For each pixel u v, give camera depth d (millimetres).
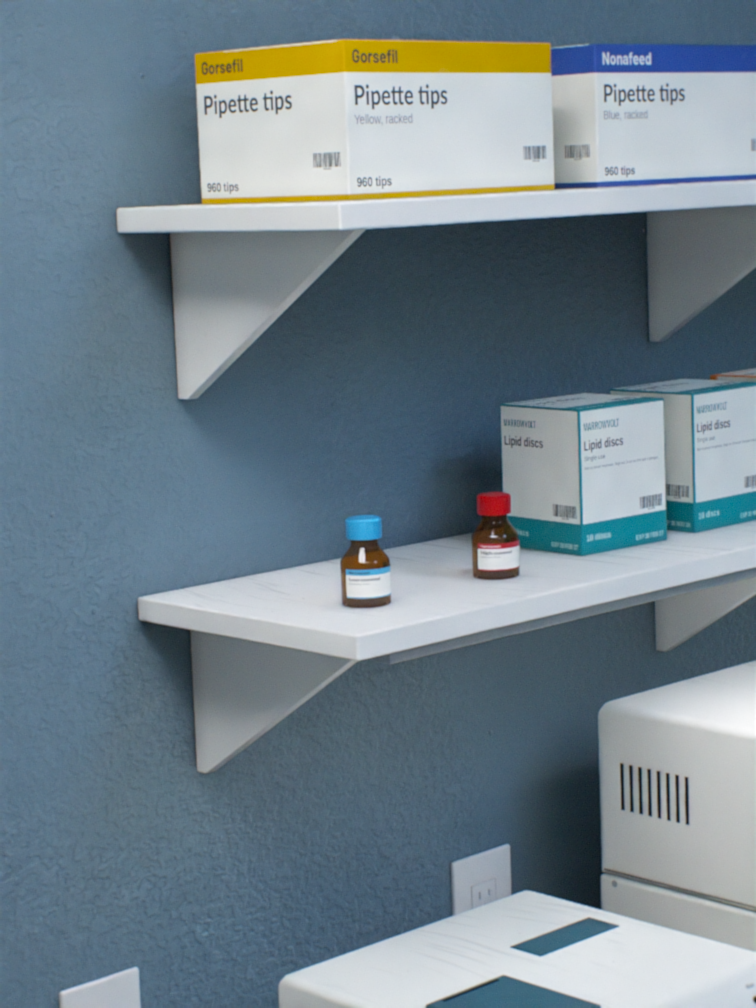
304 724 2047
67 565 1855
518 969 1868
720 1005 1819
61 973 1882
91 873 1896
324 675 1826
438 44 1791
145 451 1901
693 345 2384
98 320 1858
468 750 2196
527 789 2258
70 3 1816
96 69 1838
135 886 1929
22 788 1841
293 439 2013
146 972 1944
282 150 1779
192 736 1959
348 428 2057
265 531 1998
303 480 2024
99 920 1905
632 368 2320
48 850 1864
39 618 1840
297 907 2058
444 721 2170
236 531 1975
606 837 2173
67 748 1869
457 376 2147
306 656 1839
